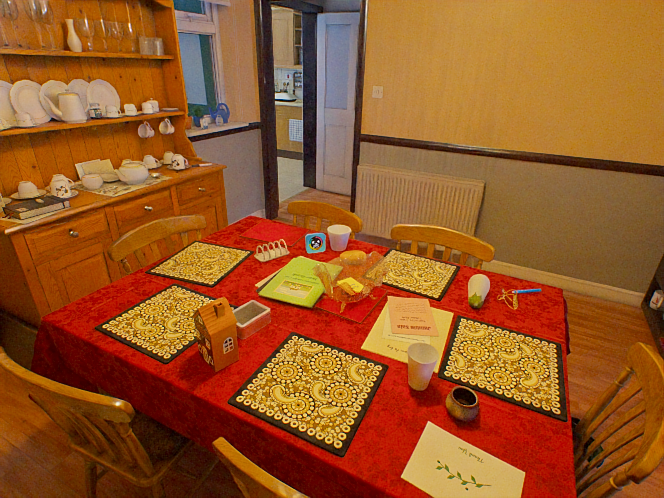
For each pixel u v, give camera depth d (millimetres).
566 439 898
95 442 1131
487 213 2979
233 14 3100
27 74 1942
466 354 1142
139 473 1110
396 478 801
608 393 1160
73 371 1308
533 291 1471
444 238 1773
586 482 996
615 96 2369
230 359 1076
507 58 2545
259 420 919
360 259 1607
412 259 1686
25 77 1938
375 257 1702
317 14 4199
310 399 975
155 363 1081
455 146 2885
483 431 910
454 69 2711
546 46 2430
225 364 1069
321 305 1349
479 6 2510
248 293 1413
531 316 1332
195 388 1003
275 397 978
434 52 2729
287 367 1074
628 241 2624
